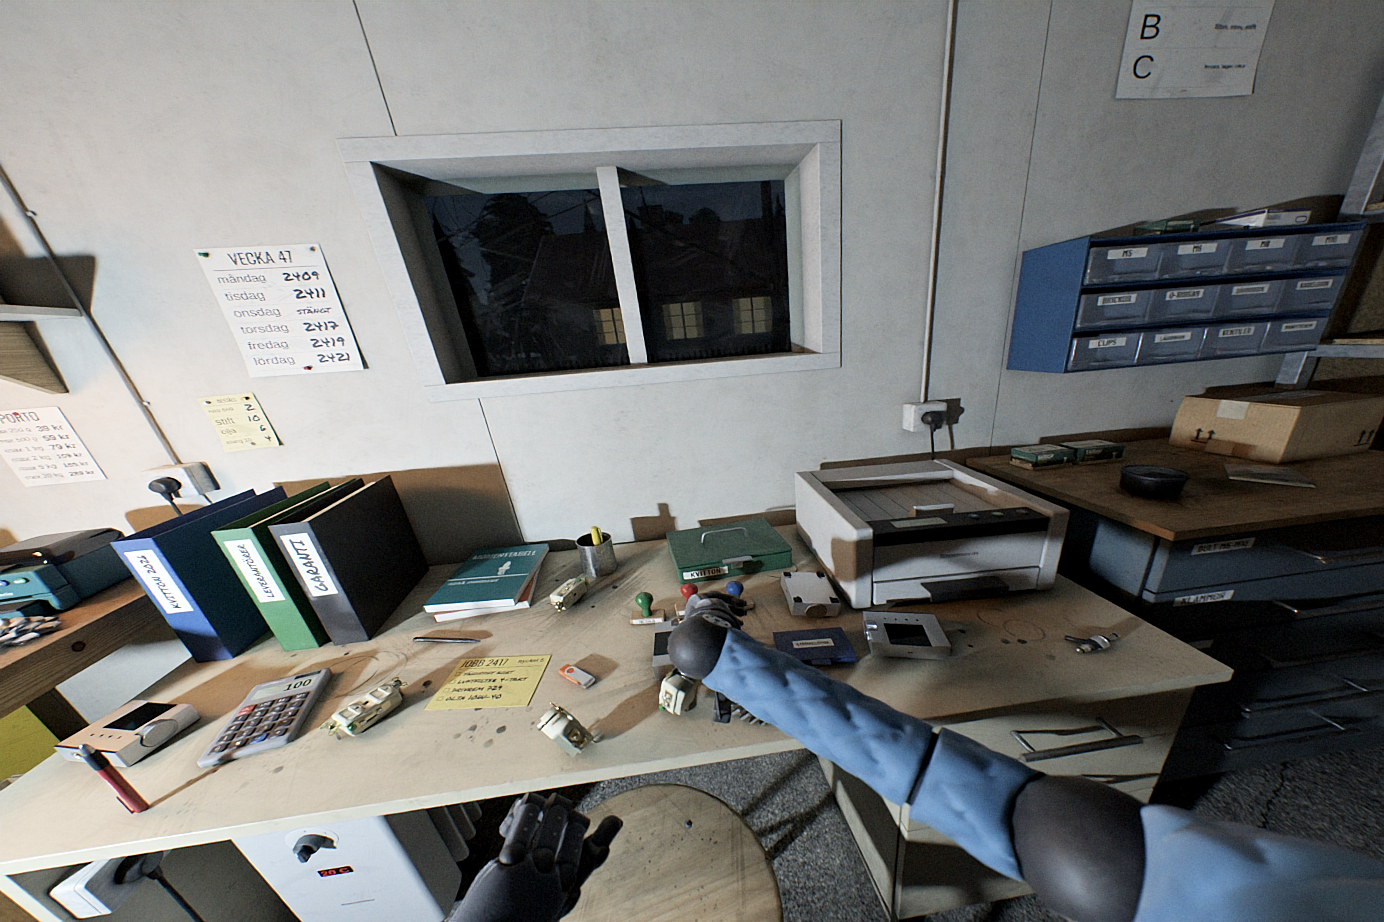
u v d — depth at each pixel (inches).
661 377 38.96
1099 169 37.01
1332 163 39.05
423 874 30.86
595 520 43.44
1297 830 36.26
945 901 30.69
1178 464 38.88
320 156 30.84
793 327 45.68
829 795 41.78
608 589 35.99
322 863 28.80
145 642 42.67
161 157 29.89
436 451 39.21
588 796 43.43
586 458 41.03
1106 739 23.74
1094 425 46.06
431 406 37.77
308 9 28.11
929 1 31.60
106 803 21.00
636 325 39.88
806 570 36.55
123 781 19.85
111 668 43.25
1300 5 34.34
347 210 32.13
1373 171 37.34
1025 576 30.50
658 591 35.16
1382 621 33.60
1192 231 35.45
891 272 38.11
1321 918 6.48
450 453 39.41
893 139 34.48
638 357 40.91
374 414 37.47
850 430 43.07
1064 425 45.64
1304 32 35.05
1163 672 23.77
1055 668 24.59
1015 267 39.22
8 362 31.25
